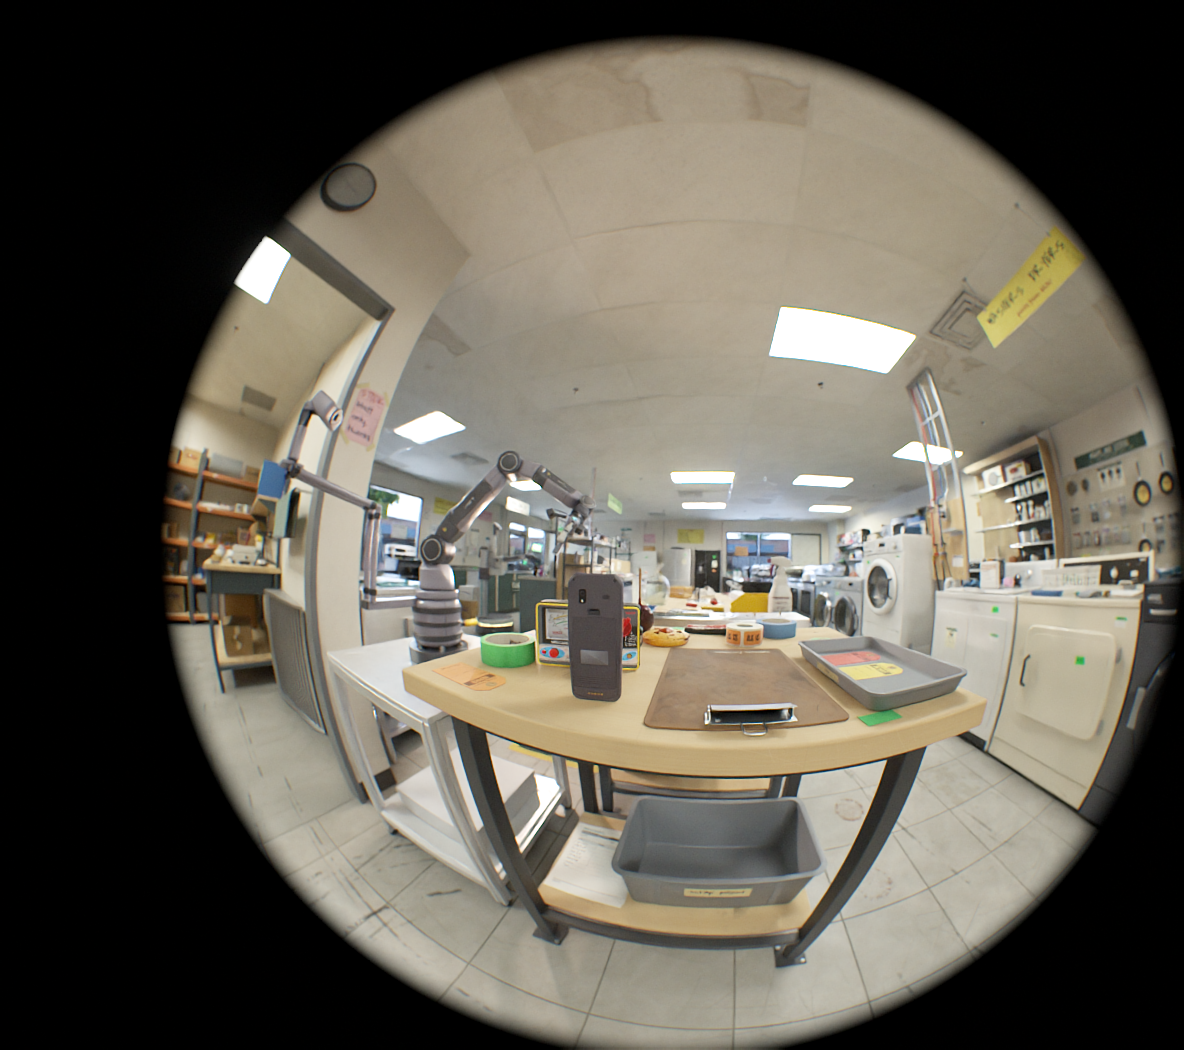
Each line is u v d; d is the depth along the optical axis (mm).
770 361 2066
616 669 314
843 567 4184
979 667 939
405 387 1882
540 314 1503
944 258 592
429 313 784
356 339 844
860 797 809
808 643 496
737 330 1745
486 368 1987
